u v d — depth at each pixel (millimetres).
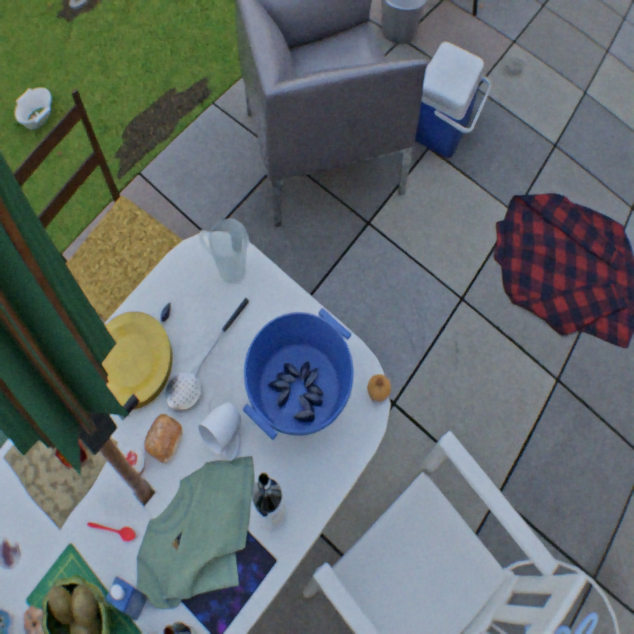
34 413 779
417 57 3308
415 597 1657
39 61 3319
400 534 1744
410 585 1674
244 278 1785
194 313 1730
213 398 1615
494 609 1572
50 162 2931
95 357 939
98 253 2132
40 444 1534
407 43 3369
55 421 864
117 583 1261
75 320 906
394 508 1780
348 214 2791
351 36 2646
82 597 1230
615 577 2039
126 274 2093
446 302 2593
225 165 2913
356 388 1637
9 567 1368
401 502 1789
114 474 1510
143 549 1422
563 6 3672
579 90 3263
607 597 2004
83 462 1518
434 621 1623
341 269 2657
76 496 1474
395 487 2229
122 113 3082
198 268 1798
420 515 1770
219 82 3184
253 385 1578
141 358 1626
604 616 1968
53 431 847
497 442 2311
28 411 758
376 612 1638
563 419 2351
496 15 3546
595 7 3717
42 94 3083
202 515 1463
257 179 2875
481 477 1592
